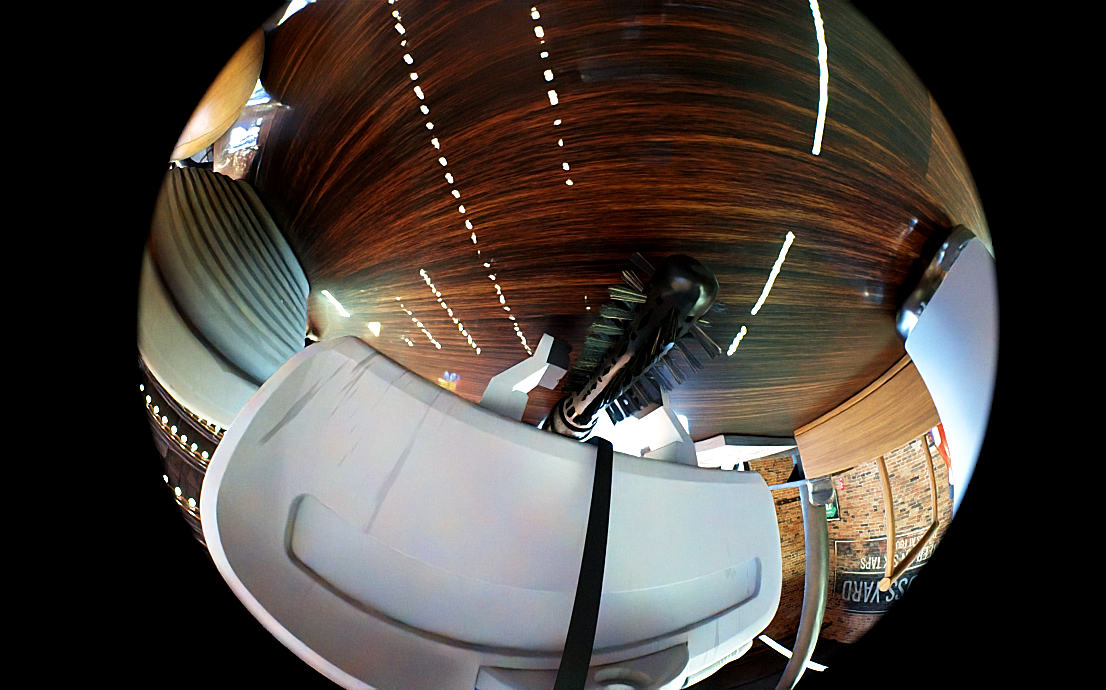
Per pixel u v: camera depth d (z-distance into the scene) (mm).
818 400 110
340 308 132
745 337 77
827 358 73
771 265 51
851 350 63
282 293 74
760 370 92
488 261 73
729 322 73
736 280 59
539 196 53
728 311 69
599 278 71
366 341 174
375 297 106
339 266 89
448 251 72
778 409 128
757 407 129
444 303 97
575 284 75
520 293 83
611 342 65
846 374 79
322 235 71
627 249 61
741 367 93
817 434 133
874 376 72
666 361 56
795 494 2676
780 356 81
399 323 124
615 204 51
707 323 56
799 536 1894
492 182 51
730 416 147
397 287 94
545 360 79
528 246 66
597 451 50
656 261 62
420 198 56
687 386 116
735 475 60
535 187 51
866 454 63
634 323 54
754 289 59
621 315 55
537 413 207
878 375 69
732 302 66
